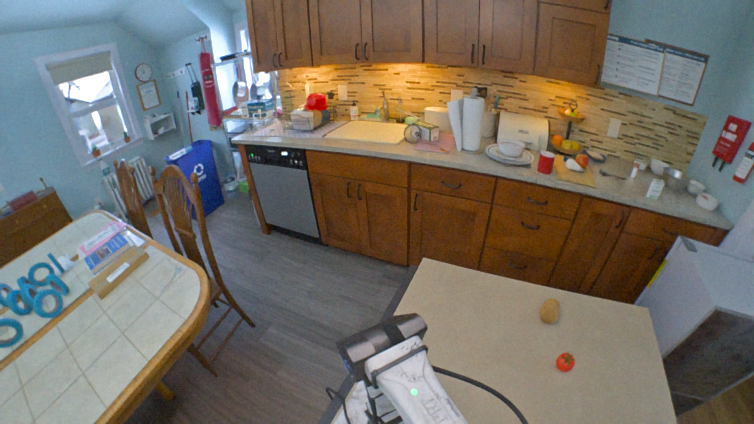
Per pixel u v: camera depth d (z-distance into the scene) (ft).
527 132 4.983
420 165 4.882
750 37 2.326
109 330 2.256
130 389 1.757
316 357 4.795
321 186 6.070
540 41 3.725
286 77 7.130
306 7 4.815
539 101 5.142
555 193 4.133
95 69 6.641
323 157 5.590
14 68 4.227
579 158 4.211
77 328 2.182
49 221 5.503
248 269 6.745
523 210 4.548
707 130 3.537
